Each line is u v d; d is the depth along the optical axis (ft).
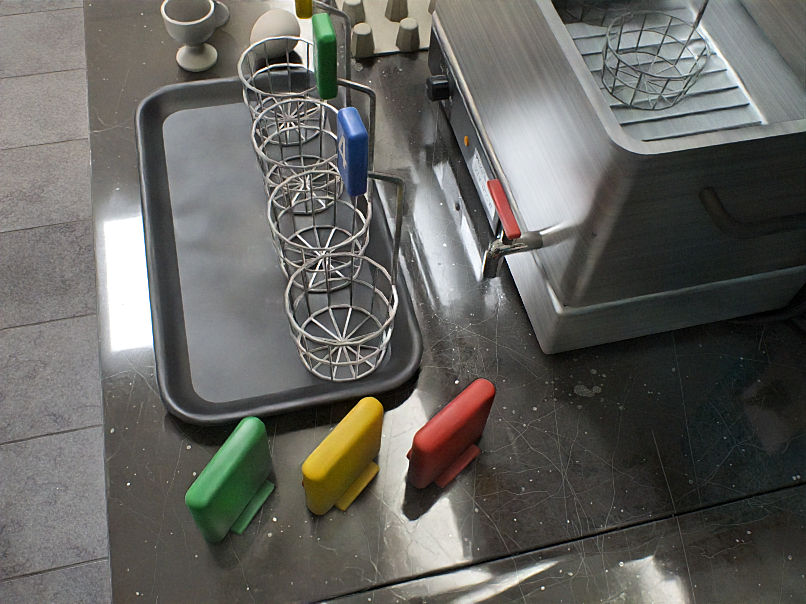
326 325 2.068
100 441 5.057
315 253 2.195
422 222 2.300
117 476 1.835
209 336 2.032
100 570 4.617
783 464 1.937
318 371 1.993
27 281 5.698
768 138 1.443
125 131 2.440
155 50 2.652
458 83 2.309
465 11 2.141
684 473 1.911
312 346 2.032
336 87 1.647
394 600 1.714
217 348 2.014
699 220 1.658
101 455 5.005
